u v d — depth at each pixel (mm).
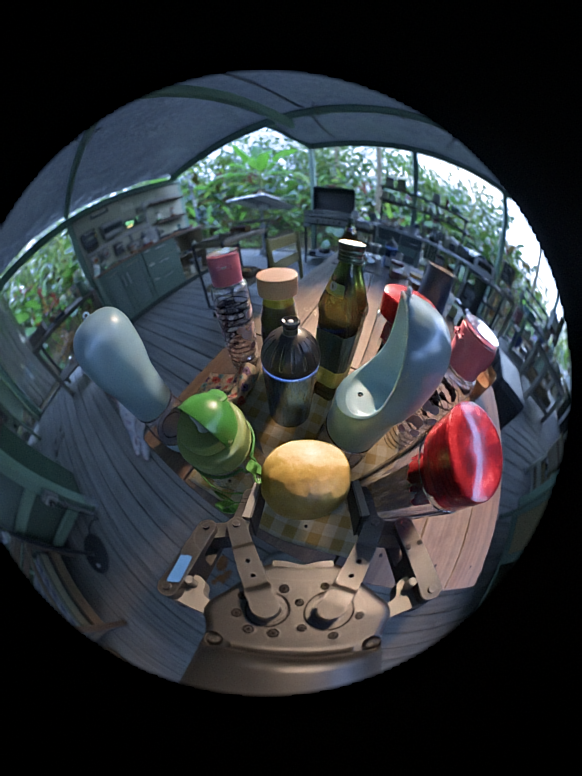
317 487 99
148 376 186
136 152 520
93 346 116
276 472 108
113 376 142
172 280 2437
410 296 71
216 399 130
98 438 1125
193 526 775
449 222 1096
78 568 379
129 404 180
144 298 2172
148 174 1197
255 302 2037
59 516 507
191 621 376
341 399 152
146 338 1881
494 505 112
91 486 867
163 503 850
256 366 405
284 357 195
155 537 715
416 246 1608
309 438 297
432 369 68
